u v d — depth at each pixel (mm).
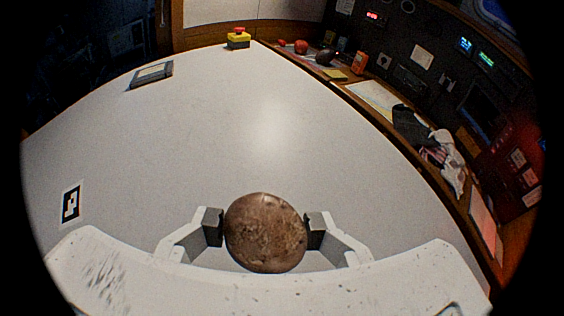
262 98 390
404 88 720
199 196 227
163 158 252
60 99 927
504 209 293
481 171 405
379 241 218
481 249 212
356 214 244
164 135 282
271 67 504
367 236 222
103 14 1256
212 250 184
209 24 604
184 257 59
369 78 780
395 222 240
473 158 478
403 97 720
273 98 396
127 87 369
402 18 534
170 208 205
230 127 319
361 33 768
